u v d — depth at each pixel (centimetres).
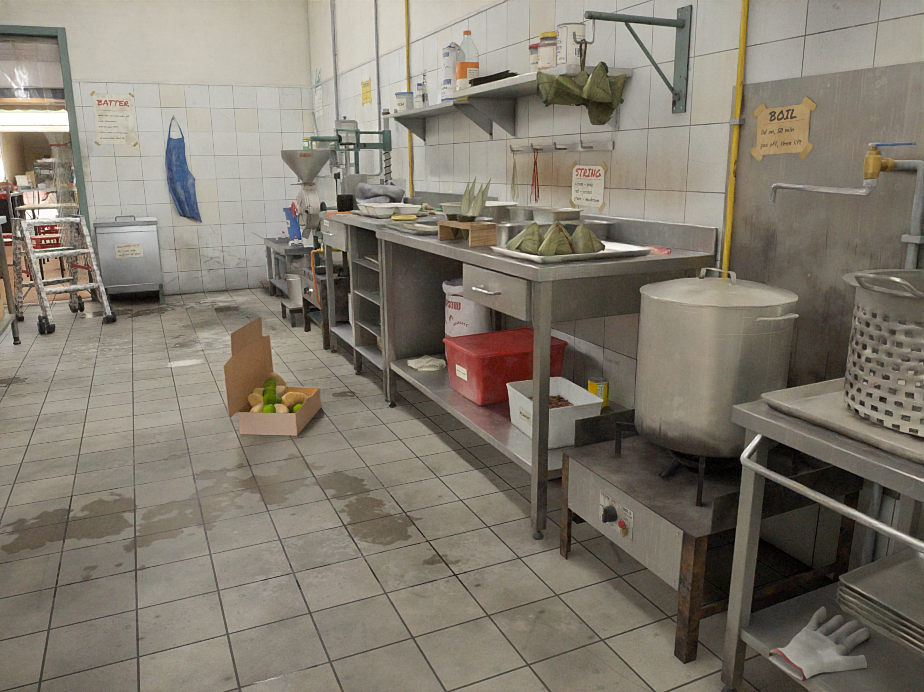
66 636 167.6
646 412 172.6
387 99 460.8
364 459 269.5
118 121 580.9
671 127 224.4
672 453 179.2
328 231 391.3
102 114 575.0
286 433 294.2
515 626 170.6
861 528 177.7
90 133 574.6
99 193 586.9
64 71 556.3
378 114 474.5
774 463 184.3
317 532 215.7
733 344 155.8
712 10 203.3
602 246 208.1
